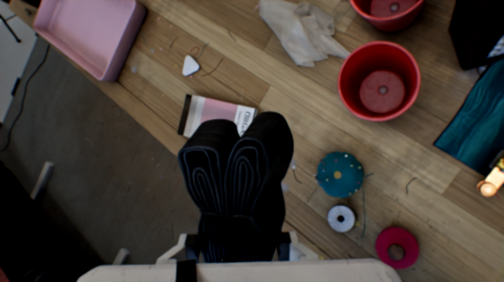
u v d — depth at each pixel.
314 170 0.578
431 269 0.493
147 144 1.959
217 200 0.235
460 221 0.479
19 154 2.533
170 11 0.736
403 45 0.522
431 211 0.496
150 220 1.926
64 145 2.298
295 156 0.594
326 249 0.563
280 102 0.611
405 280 0.507
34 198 2.362
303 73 0.594
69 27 0.883
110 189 2.081
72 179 2.246
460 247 0.478
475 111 0.476
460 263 0.477
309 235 0.577
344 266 0.211
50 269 1.637
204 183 0.232
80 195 2.203
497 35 0.333
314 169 0.578
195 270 0.206
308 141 0.585
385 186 0.526
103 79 0.765
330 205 0.563
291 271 0.208
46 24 0.910
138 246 1.959
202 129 0.248
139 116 0.763
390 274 0.201
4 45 2.686
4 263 1.637
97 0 0.838
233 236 0.246
